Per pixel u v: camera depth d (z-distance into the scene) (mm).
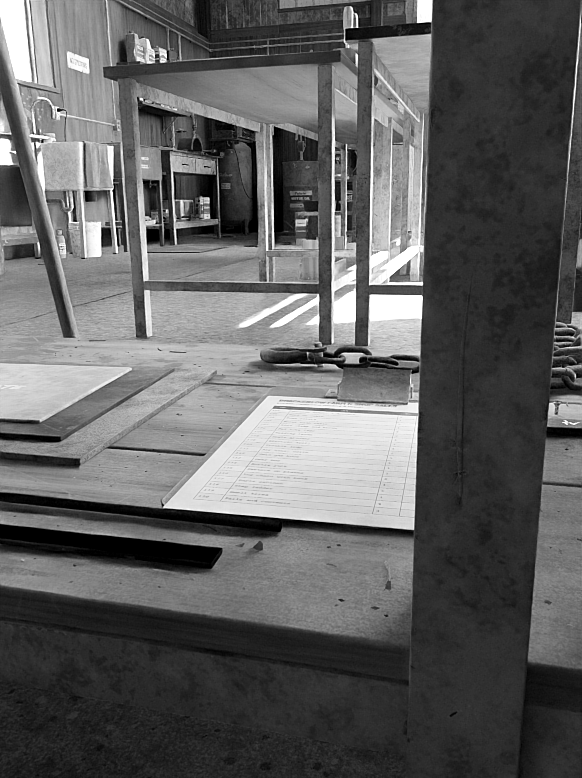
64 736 573
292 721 349
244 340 2184
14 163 4595
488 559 295
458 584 301
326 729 345
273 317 2604
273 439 595
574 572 385
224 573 390
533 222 258
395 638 330
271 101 2594
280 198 9367
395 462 539
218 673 353
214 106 2706
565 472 525
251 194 9052
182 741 565
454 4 247
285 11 8869
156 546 412
